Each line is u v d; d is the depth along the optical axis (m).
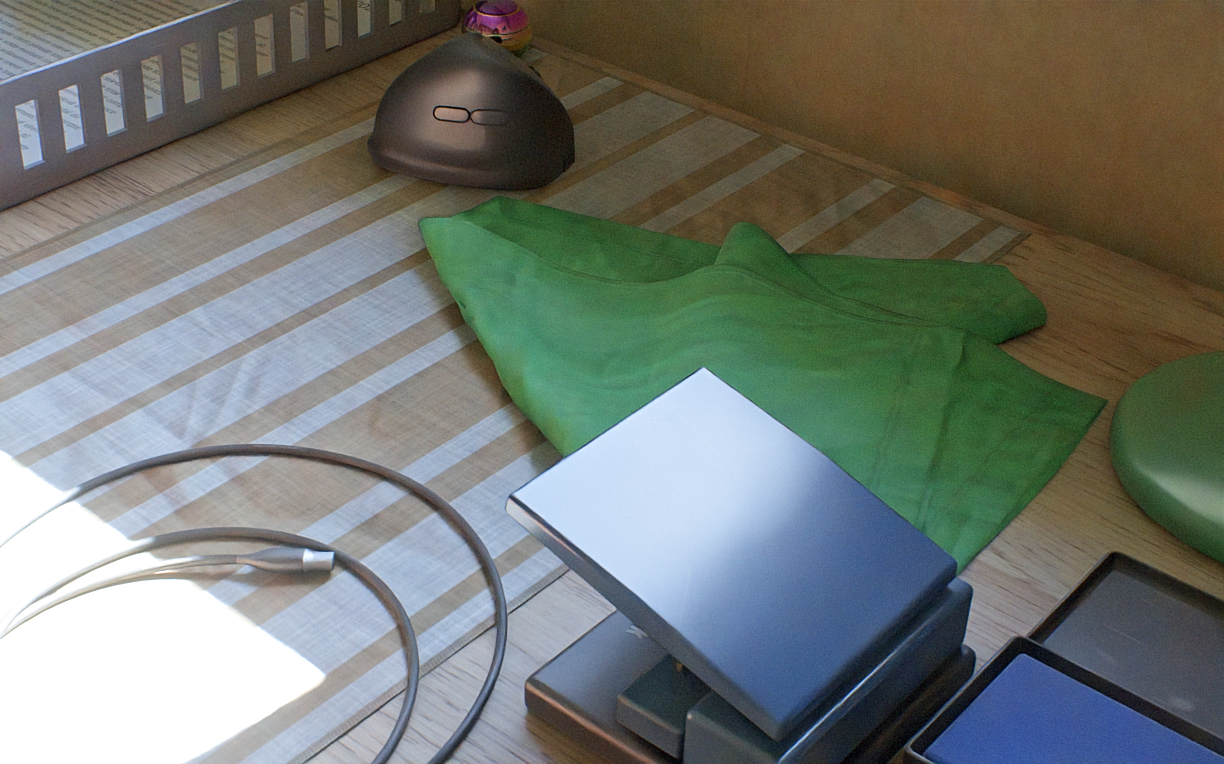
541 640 0.605
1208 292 0.812
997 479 0.685
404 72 0.866
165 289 0.786
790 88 0.956
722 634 0.522
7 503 0.657
